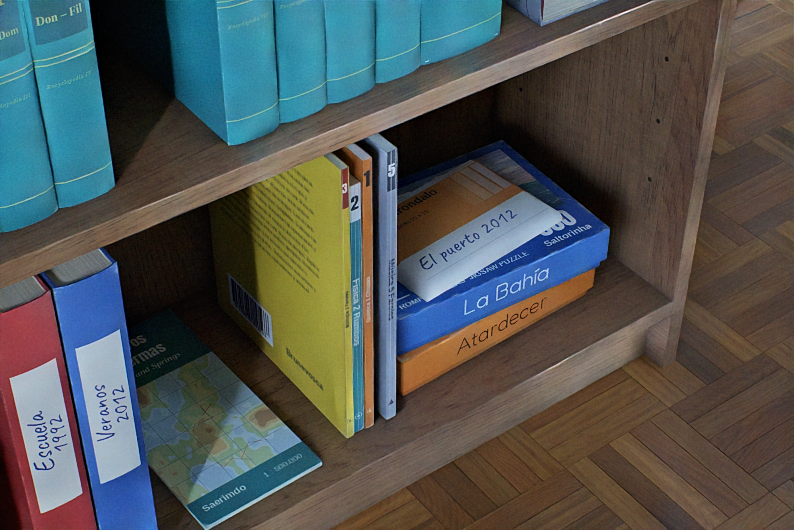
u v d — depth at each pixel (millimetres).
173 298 1366
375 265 1161
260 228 1218
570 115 1397
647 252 1380
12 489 1045
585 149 1398
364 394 1222
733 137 1735
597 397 1402
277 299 1246
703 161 1279
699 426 1373
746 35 1913
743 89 1814
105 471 1042
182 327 1335
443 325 1254
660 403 1396
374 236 1143
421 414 1261
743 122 1759
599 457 1342
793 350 1453
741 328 1478
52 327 942
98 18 1082
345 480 1206
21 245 893
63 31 850
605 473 1327
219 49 929
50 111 877
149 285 1338
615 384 1415
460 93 1048
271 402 1270
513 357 1316
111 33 1072
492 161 1391
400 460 1239
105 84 1031
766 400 1400
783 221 1612
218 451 1219
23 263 889
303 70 978
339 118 1000
